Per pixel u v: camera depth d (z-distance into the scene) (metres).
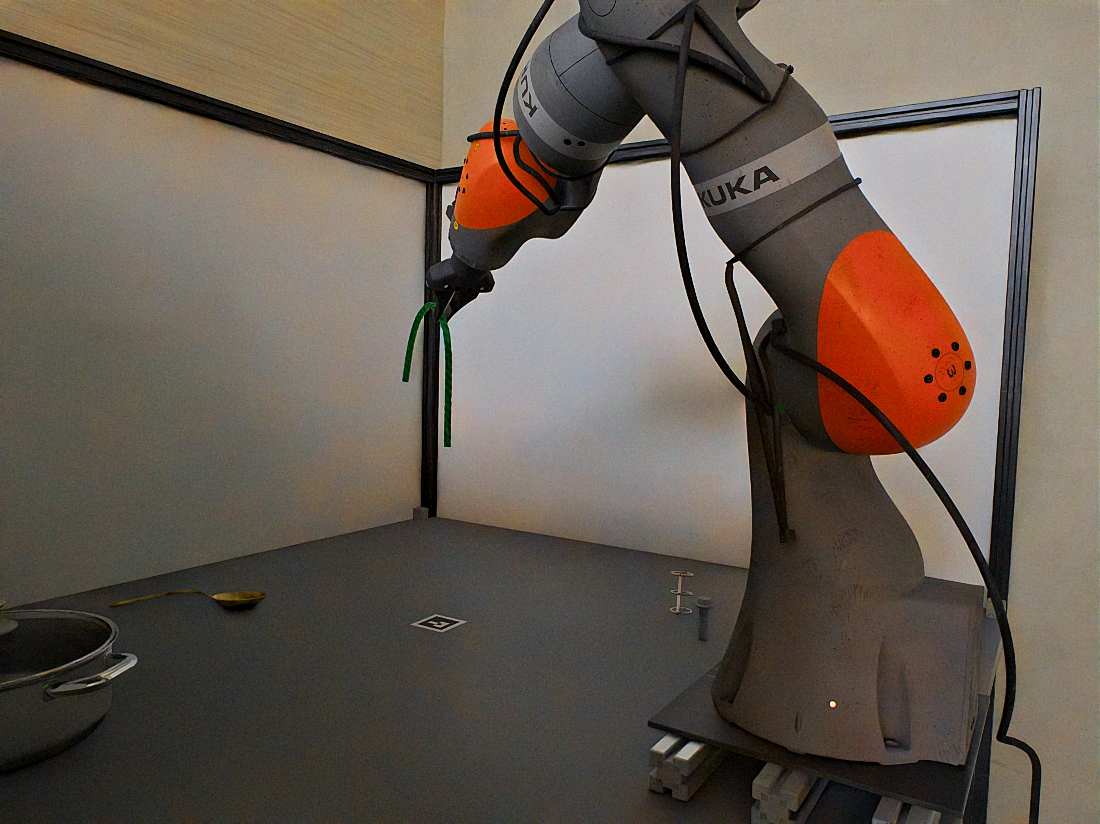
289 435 1.689
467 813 0.722
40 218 1.259
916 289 0.716
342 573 1.502
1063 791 1.524
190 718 0.894
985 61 1.541
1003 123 1.348
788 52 1.735
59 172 1.278
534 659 1.097
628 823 0.713
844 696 0.751
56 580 1.311
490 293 1.939
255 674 1.021
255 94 1.718
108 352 1.360
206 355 1.515
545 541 1.813
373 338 1.877
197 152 1.476
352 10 1.935
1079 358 1.482
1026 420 1.530
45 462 1.286
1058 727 1.524
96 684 0.790
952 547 1.416
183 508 1.494
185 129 1.453
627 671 1.064
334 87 1.902
